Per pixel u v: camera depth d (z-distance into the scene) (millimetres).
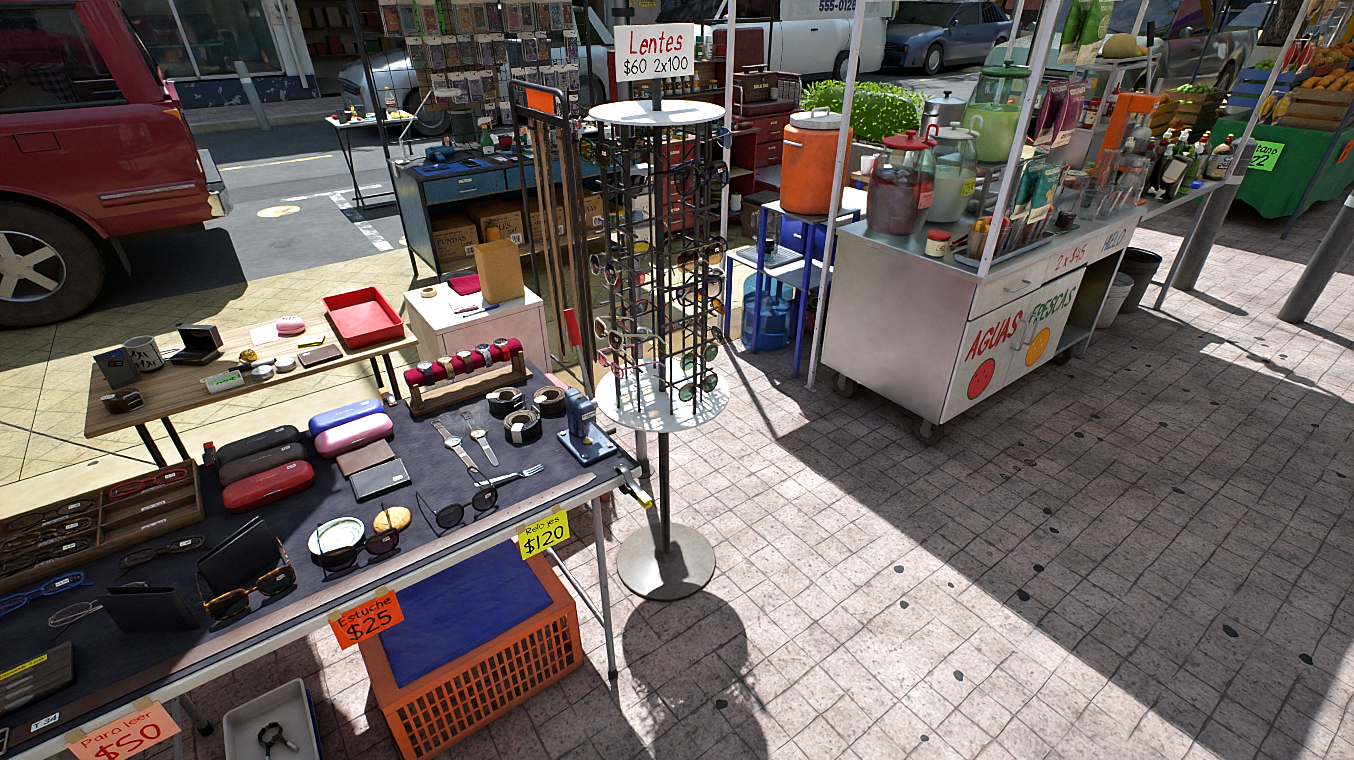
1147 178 3185
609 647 1695
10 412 2904
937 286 2294
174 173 3676
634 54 1279
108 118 3422
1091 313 3097
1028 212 2046
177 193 3710
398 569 1139
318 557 1111
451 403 1592
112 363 1749
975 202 2718
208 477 1361
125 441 2712
